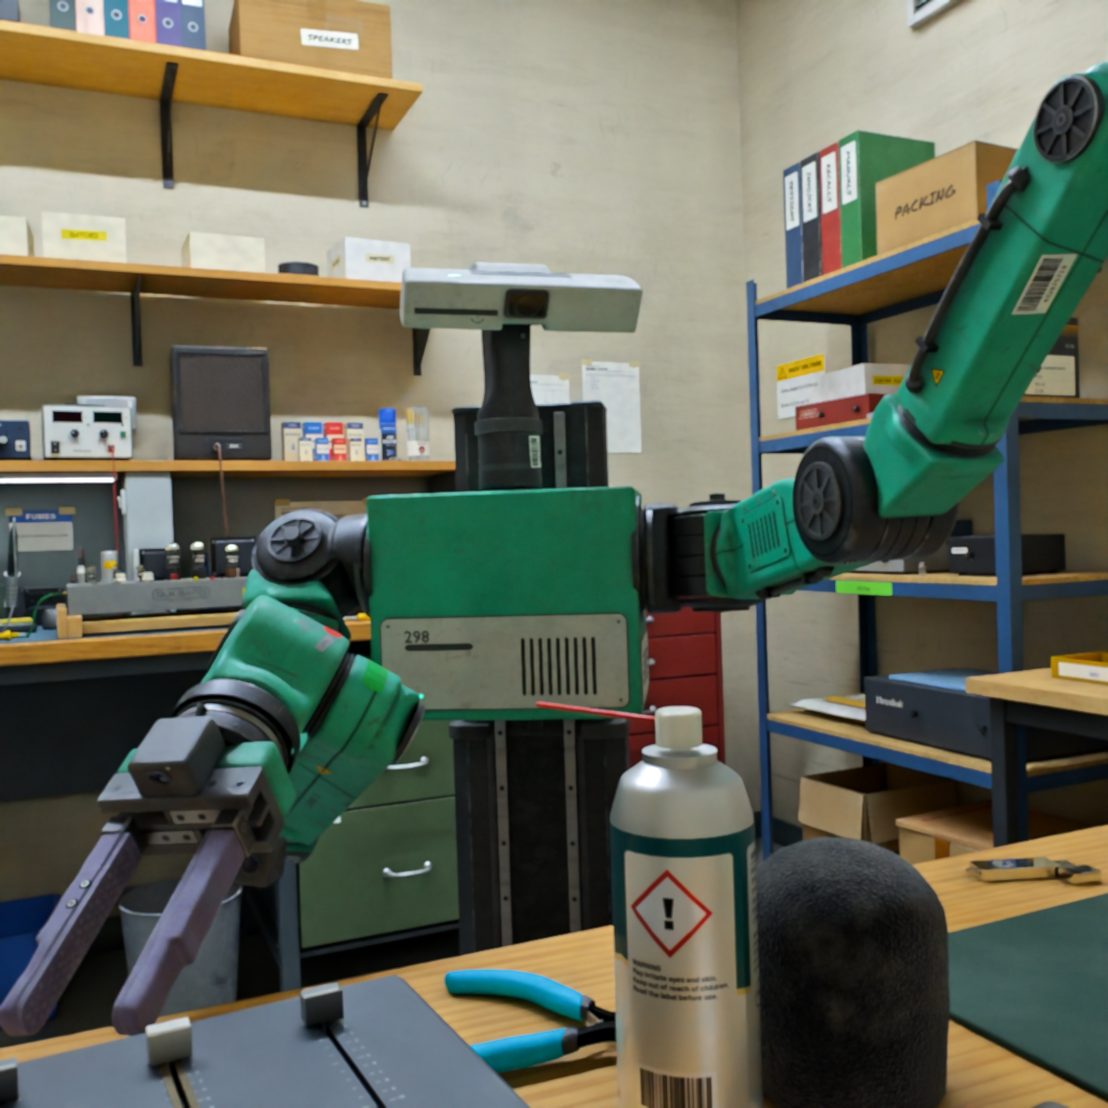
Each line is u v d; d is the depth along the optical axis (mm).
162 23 2658
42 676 2190
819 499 735
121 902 2372
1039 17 2560
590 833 1140
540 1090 422
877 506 703
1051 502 2580
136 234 2901
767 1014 398
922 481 663
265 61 2748
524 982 498
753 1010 374
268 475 2929
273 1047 349
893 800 2717
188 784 502
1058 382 2326
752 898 375
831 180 2768
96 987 2628
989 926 568
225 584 2350
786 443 2850
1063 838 734
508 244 3348
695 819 363
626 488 947
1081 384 2491
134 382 2899
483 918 1157
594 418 1142
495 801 1152
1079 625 2520
